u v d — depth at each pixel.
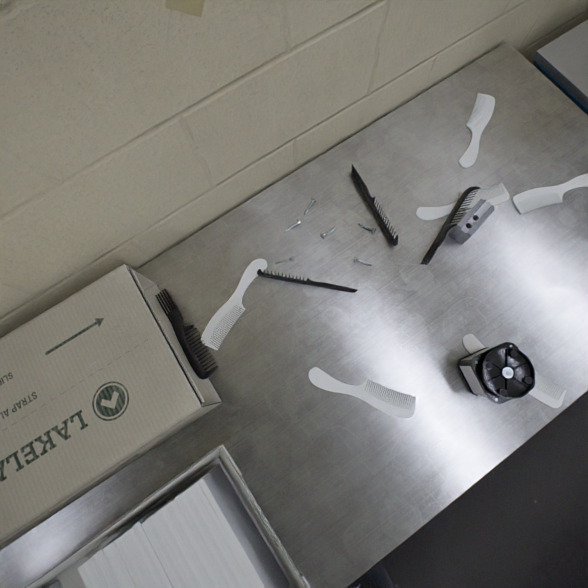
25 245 0.548
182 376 0.579
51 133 0.430
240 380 0.704
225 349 0.721
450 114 0.853
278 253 0.772
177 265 0.771
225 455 0.560
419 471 0.653
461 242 0.759
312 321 0.731
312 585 0.611
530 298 0.731
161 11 0.391
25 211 0.498
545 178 0.802
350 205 0.797
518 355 0.602
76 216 0.562
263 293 0.749
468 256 0.759
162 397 0.571
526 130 0.836
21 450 0.555
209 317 0.739
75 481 0.542
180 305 0.747
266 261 0.767
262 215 0.796
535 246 0.761
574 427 1.401
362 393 0.688
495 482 1.358
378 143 0.837
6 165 0.429
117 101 0.446
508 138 0.832
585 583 1.261
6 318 0.664
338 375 0.702
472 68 0.887
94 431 0.561
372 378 0.699
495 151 0.823
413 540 1.314
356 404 0.687
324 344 0.718
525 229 0.771
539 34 1.018
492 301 0.732
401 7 0.604
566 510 1.326
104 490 0.658
